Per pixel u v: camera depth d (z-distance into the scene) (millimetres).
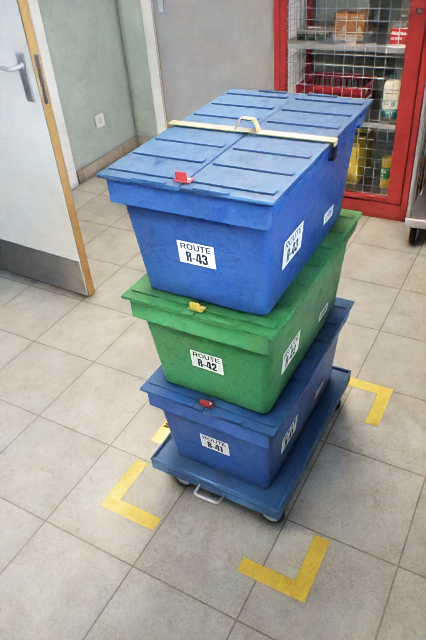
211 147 1260
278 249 1185
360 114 1376
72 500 1826
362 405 2061
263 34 3383
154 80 3904
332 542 1647
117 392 2206
